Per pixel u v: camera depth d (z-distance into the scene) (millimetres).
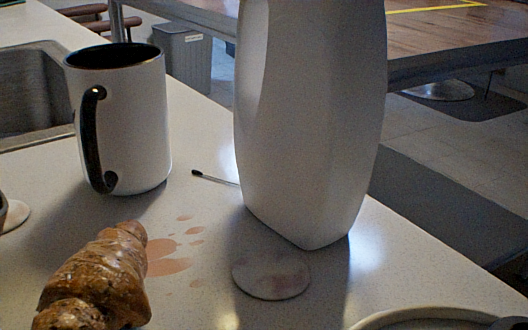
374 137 320
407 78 825
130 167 421
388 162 1923
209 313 318
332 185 323
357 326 215
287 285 331
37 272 359
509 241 1468
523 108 3025
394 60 761
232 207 423
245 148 385
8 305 330
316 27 276
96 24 2398
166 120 429
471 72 889
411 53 785
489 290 324
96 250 302
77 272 284
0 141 555
